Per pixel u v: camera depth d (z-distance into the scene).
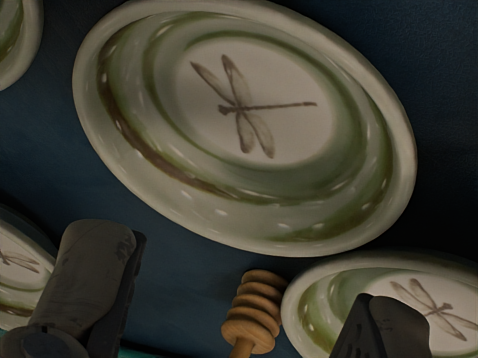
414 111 0.221
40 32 0.215
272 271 0.304
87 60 0.215
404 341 0.129
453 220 0.248
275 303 0.296
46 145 0.293
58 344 0.101
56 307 0.111
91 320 0.110
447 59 0.204
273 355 0.353
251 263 0.305
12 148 0.303
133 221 0.312
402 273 0.262
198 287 0.332
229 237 0.255
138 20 0.203
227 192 0.256
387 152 0.214
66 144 0.289
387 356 0.125
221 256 0.308
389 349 0.127
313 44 0.184
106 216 0.316
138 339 0.389
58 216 0.328
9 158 0.308
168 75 0.230
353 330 0.137
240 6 0.184
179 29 0.214
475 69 0.203
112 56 0.221
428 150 0.230
